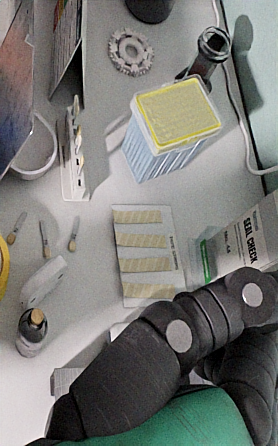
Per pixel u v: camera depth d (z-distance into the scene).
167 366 0.172
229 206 0.710
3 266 0.542
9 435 0.515
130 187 0.688
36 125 0.662
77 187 0.632
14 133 0.537
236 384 0.179
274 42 0.738
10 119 0.561
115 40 0.797
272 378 0.190
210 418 0.163
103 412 0.162
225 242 0.618
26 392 0.536
